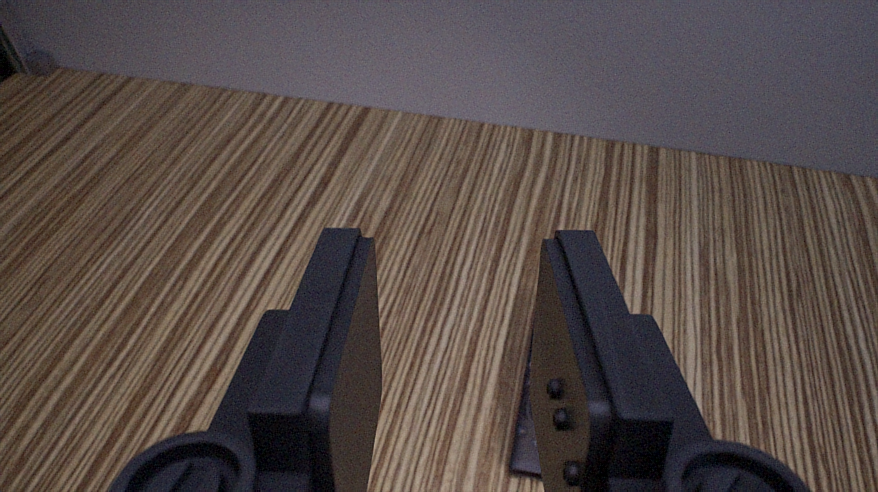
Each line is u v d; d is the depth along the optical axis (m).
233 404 0.067
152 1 0.811
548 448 0.081
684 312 0.591
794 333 0.570
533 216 0.687
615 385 0.058
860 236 0.651
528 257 0.645
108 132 0.823
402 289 0.621
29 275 0.649
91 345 0.585
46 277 0.647
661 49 0.675
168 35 0.845
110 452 0.510
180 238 0.680
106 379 0.559
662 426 0.055
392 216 0.694
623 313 0.069
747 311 0.589
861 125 0.673
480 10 0.699
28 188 0.748
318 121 0.823
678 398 0.068
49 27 0.893
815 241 0.648
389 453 0.503
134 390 0.550
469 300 0.609
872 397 0.521
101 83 0.909
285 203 0.714
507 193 0.714
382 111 0.834
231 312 0.608
